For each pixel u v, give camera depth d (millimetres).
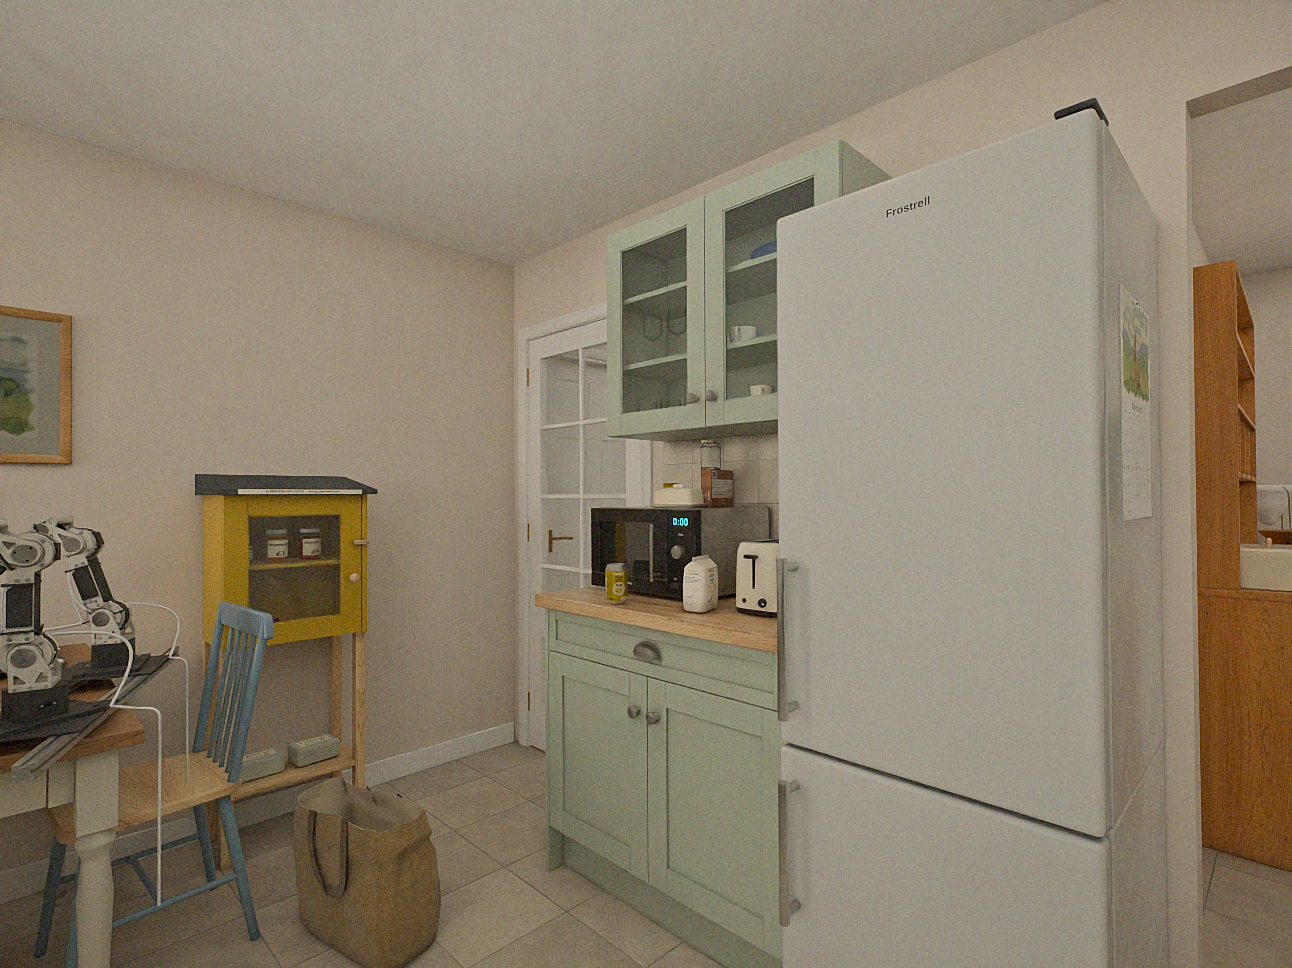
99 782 1320
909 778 1245
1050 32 1649
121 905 1986
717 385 1987
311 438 2646
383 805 1922
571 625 2079
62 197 2123
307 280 2642
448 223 2810
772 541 1802
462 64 1778
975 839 1160
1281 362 3441
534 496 3206
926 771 1221
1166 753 1481
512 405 3322
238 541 2189
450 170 2354
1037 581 1093
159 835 1386
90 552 1656
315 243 2665
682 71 1812
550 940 1815
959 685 1180
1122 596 1151
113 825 1335
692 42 1697
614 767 1933
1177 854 1467
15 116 2015
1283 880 2084
